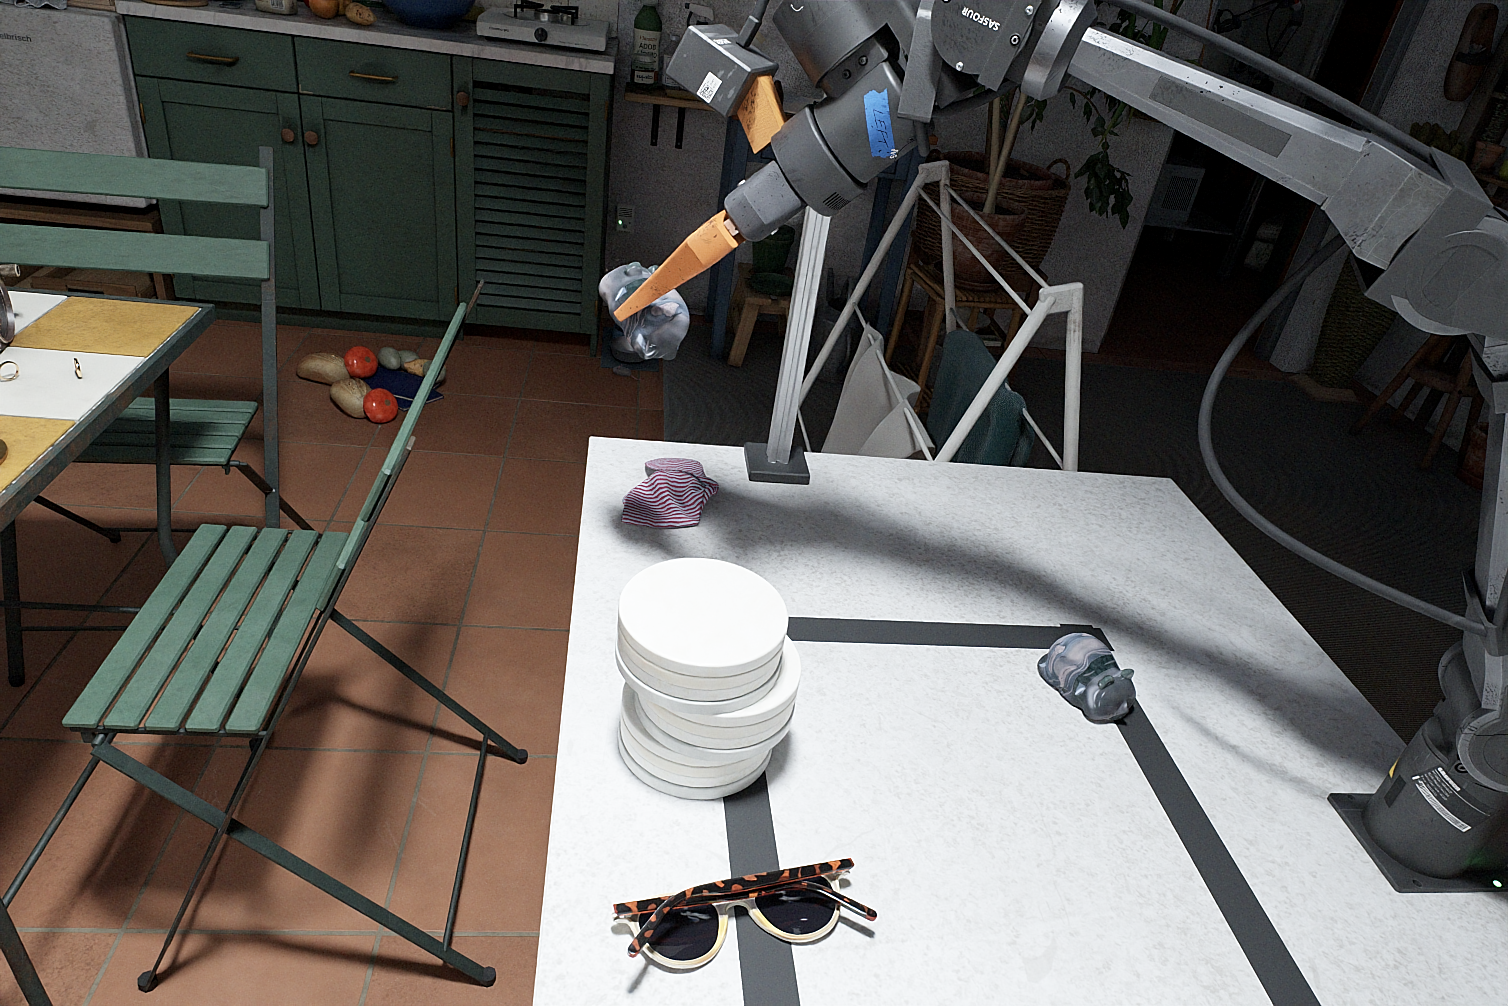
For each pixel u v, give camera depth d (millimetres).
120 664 1059
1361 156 473
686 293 3374
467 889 1384
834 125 568
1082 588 853
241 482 2167
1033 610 814
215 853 1376
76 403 997
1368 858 627
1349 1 5840
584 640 706
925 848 587
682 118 2969
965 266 2508
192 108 2501
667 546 821
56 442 937
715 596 583
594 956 498
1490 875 622
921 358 3089
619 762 612
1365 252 474
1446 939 579
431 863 1411
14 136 2481
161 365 1115
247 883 1344
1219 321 4203
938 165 1448
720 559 816
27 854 1333
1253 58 527
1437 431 3066
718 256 585
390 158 2612
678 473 877
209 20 2377
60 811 1101
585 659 689
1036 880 577
